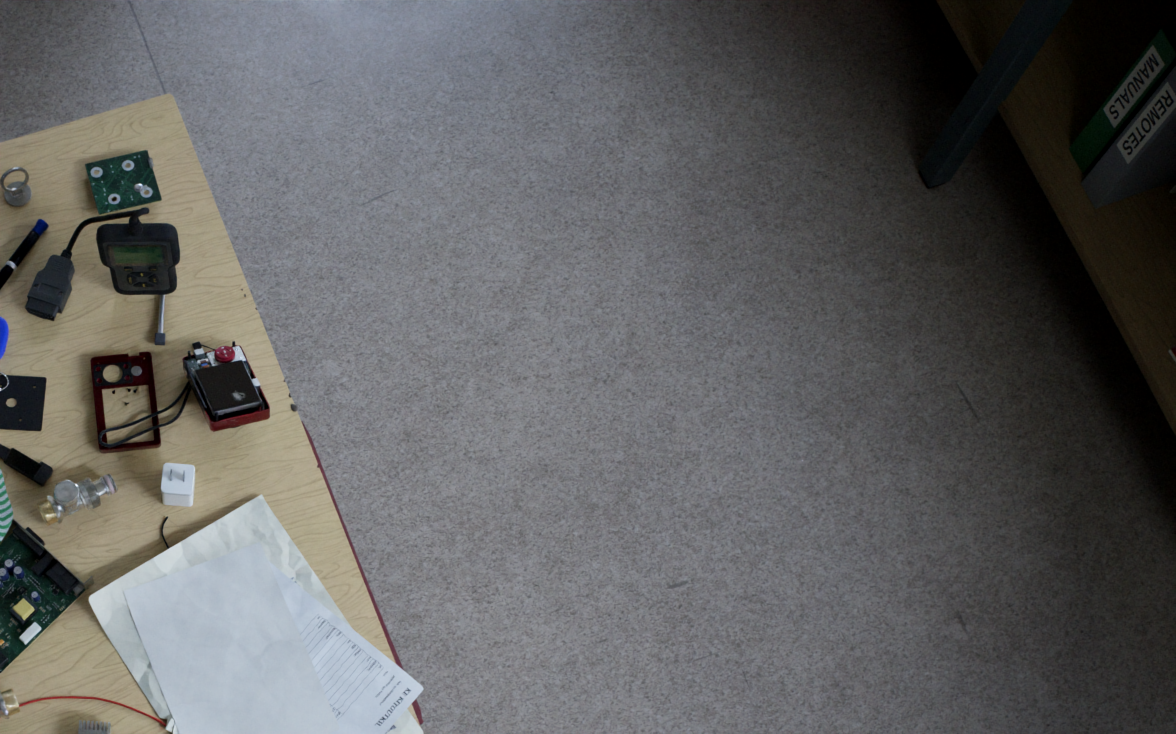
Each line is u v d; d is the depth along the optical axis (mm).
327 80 2881
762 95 2887
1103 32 2656
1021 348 2753
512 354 2734
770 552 2641
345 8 2925
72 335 1925
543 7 2932
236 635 1822
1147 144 2400
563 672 2579
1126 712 2573
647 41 2915
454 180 2827
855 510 2664
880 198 2831
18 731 1790
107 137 2002
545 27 2920
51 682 1806
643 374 2727
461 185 2824
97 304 1937
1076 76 2630
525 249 2791
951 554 2645
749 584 2625
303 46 2900
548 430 2696
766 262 2791
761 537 2648
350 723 1796
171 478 1830
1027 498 2675
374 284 2767
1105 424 2715
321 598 1837
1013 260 2801
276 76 2882
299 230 2795
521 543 2639
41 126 2846
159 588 1834
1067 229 2561
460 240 2794
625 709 2564
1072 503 2674
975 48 2641
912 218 2821
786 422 2707
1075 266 2801
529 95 2878
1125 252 2537
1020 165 2856
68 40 2898
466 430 2694
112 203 1964
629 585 2622
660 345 2743
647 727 2556
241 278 1949
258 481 1876
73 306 1936
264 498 1871
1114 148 2471
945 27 2937
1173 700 2579
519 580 2622
